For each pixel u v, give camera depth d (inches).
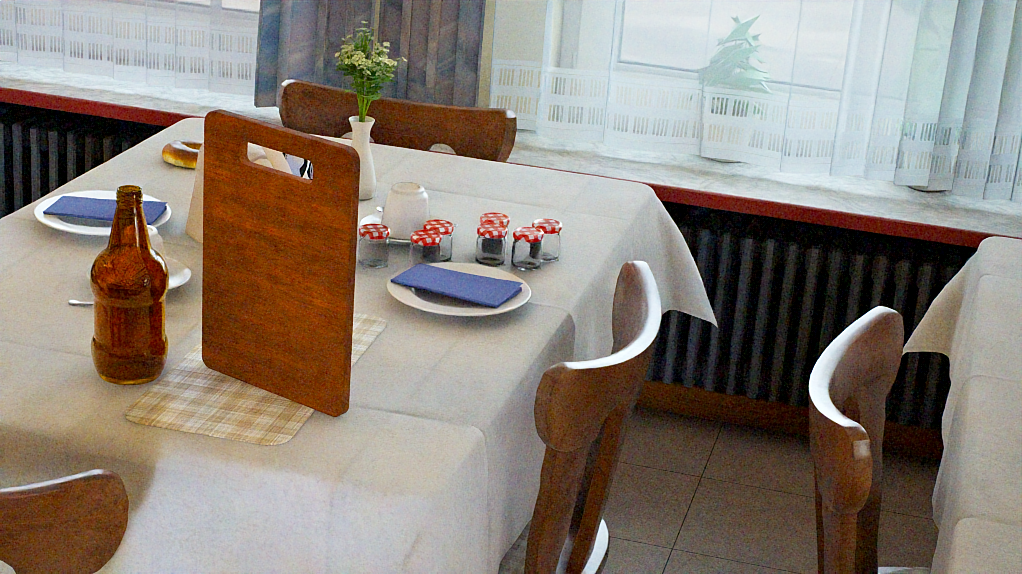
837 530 83.21
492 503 86.13
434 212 113.46
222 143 83.67
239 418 83.11
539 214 114.64
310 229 81.75
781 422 157.03
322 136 127.56
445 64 147.46
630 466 149.04
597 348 107.88
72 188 112.81
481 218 106.23
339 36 149.40
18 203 162.19
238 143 83.07
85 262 100.84
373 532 77.66
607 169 145.85
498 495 87.16
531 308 99.07
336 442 81.67
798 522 141.83
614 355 88.17
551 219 106.80
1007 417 89.76
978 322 102.36
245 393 85.73
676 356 150.80
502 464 87.77
